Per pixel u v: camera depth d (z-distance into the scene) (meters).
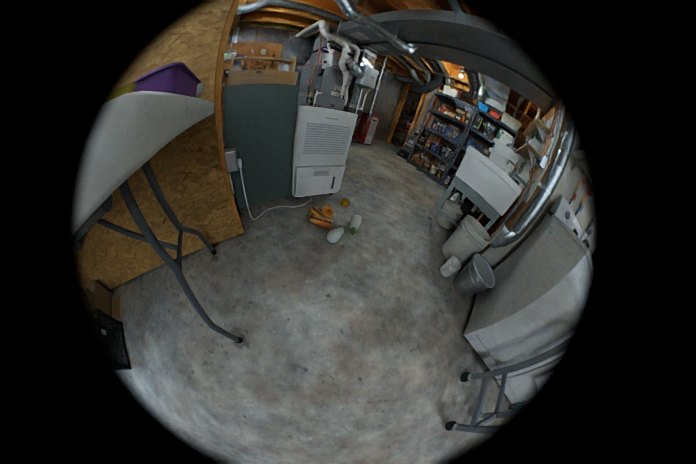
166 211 0.249
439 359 0.460
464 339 0.530
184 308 0.413
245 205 0.895
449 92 1.425
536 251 0.301
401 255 0.947
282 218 0.972
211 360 0.312
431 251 1.035
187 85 0.079
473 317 0.578
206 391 0.186
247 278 0.640
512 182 0.552
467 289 0.705
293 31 0.889
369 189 1.495
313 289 0.685
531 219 0.395
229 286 0.583
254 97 0.470
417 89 2.145
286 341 0.486
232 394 0.235
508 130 0.923
